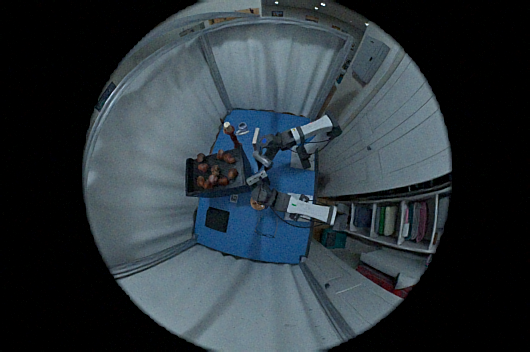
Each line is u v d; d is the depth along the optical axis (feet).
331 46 0.879
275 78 1.961
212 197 2.145
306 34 0.810
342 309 0.525
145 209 0.919
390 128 1.206
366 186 1.917
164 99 0.950
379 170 1.567
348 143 2.815
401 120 0.876
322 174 4.512
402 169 0.985
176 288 0.599
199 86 1.554
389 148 1.298
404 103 0.675
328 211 0.978
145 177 0.943
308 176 2.498
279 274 1.620
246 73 1.875
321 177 4.570
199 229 2.156
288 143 1.438
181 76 1.022
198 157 1.542
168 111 1.125
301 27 0.682
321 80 1.700
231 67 1.683
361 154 2.196
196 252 1.697
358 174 2.272
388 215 1.683
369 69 1.060
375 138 1.685
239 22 0.594
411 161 0.773
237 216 2.263
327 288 1.134
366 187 1.912
